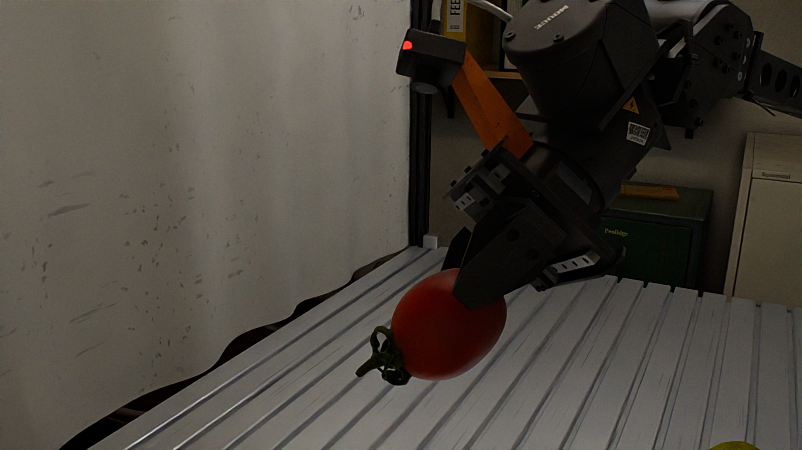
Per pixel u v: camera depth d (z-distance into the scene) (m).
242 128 0.948
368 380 0.898
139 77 0.768
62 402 0.747
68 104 0.707
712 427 0.801
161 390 1.730
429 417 0.817
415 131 1.347
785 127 2.171
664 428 0.819
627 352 0.979
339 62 1.108
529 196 0.371
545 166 0.395
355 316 1.087
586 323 1.071
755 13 2.129
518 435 0.784
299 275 1.123
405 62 0.416
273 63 0.967
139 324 0.832
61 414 0.747
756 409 0.839
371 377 0.906
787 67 0.530
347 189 1.185
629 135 0.403
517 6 2.160
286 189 1.038
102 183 0.758
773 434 0.787
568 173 0.377
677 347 0.995
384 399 0.854
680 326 1.063
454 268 0.395
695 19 0.413
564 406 0.843
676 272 2.030
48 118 0.690
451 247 0.432
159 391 1.727
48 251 0.709
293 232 1.086
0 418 0.671
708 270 2.388
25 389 0.692
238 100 0.933
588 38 0.357
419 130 1.350
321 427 0.795
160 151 0.804
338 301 1.142
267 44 0.951
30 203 0.680
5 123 0.641
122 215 0.786
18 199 0.665
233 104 0.928
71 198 0.727
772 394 0.871
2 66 0.632
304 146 1.077
